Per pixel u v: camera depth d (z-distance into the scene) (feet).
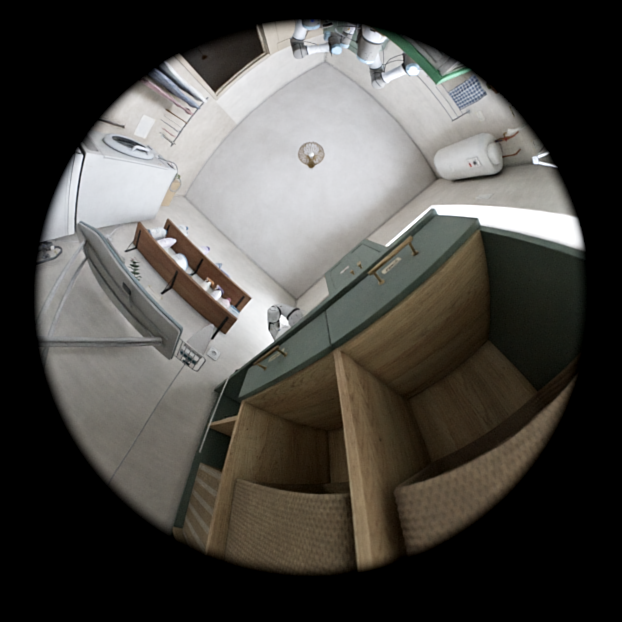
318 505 0.346
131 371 1.362
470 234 0.678
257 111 3.903
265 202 6.276
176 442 1.254
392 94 2.661
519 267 0.433
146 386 1.457
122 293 1.302
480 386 0.959
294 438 1.594
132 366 1.421
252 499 0.491
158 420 1.277
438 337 1.059
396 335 1.022
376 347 1.071
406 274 0.942
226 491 0.611
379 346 1.067
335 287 3.904
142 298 1.386
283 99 3.637
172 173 2.588
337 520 0.252
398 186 5.748
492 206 1.903
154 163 1.866
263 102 3.648
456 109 1.516
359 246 4.621
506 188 1.559
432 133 3.199
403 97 2.500
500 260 0.580
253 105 3.567
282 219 6.685
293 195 6.167
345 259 4.688
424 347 1.104
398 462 0.550
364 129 4.452
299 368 1.204
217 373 2.821
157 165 1.945
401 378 1.306
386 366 1.189
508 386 0.676
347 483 1.057
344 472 1.315
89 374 0.695
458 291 0.855
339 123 4.374
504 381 0.744
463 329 1.037
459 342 1.118
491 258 0.663
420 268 0.864
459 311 0.939
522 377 0.581
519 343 0.608
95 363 0.855
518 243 0.374
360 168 5.485
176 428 1.423
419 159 4.886
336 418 1.732
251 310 5.205
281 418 1.722
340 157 5.271
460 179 3.558
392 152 4.919
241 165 5.315
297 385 1.293
